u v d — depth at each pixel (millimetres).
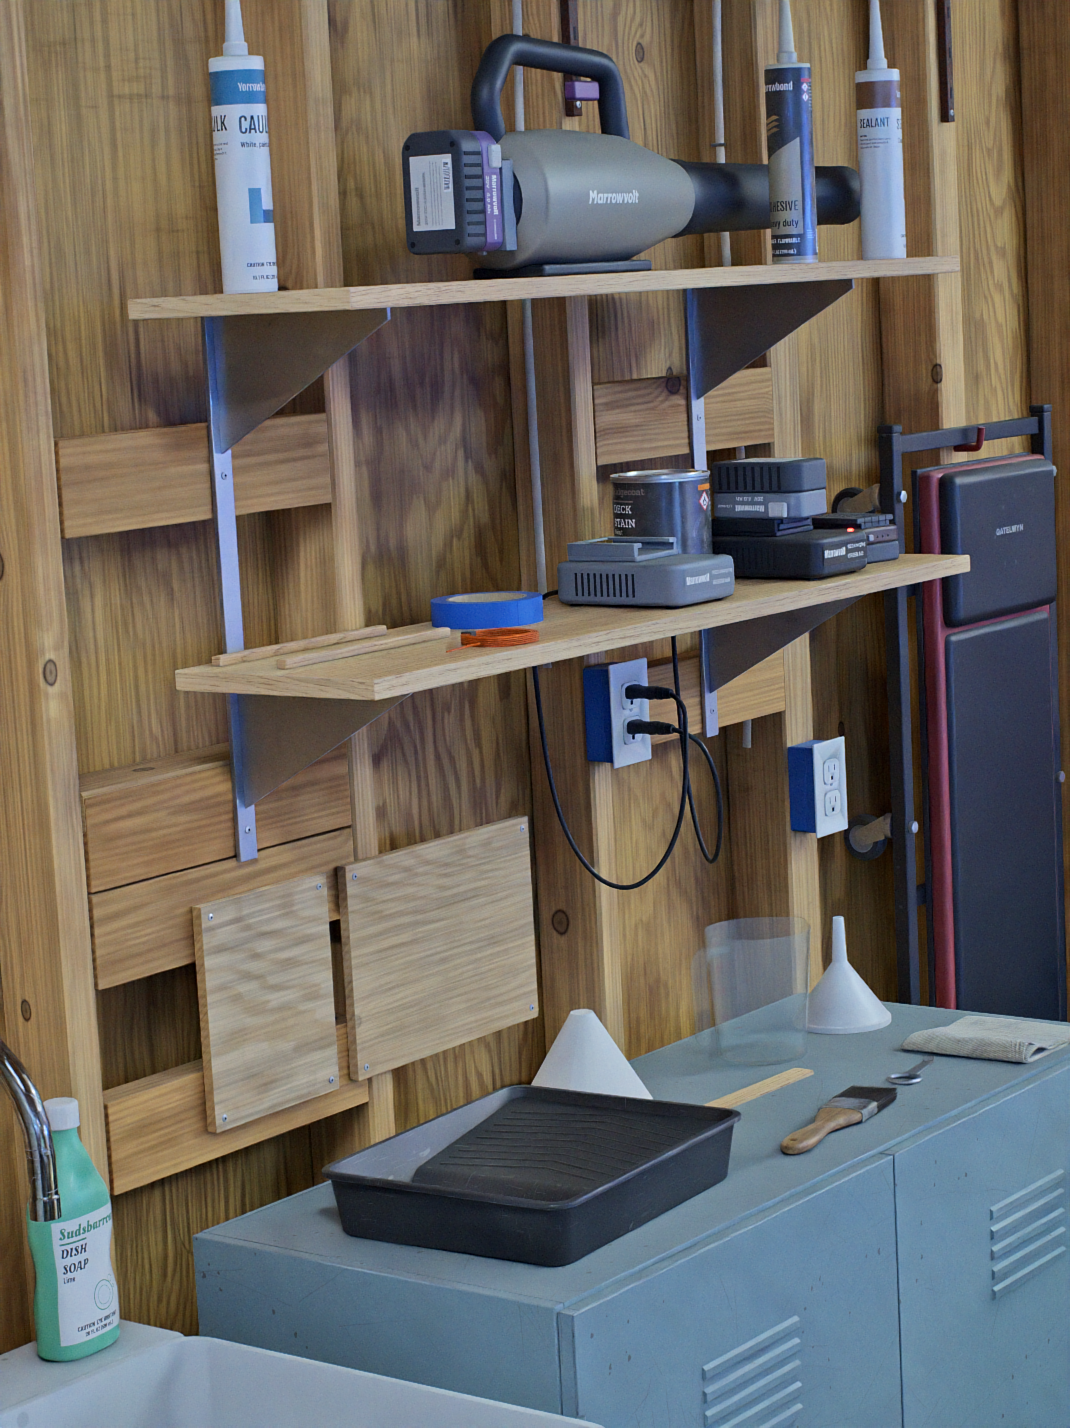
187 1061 3064
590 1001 3484
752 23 3632
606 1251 2822
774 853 3784
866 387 4036
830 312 3958
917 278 4009
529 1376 2705
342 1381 2663
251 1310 2900
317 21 3016
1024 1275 3318
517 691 3467
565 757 3456
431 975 3201
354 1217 2892
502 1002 3300
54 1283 2707
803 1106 3272
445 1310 2753
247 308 2735
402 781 3313
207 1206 3096
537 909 3515
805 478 3369
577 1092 3127
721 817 3410
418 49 3279
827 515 3553
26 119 2715
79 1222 2709
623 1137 3026
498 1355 2723
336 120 3180
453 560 3365
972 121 4229
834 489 3984
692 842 3759
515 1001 3318
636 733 3404
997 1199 3269
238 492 2957
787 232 3297
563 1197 2921
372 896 3120
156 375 2987
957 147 4199
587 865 3349
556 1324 2680
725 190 3295
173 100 2988
